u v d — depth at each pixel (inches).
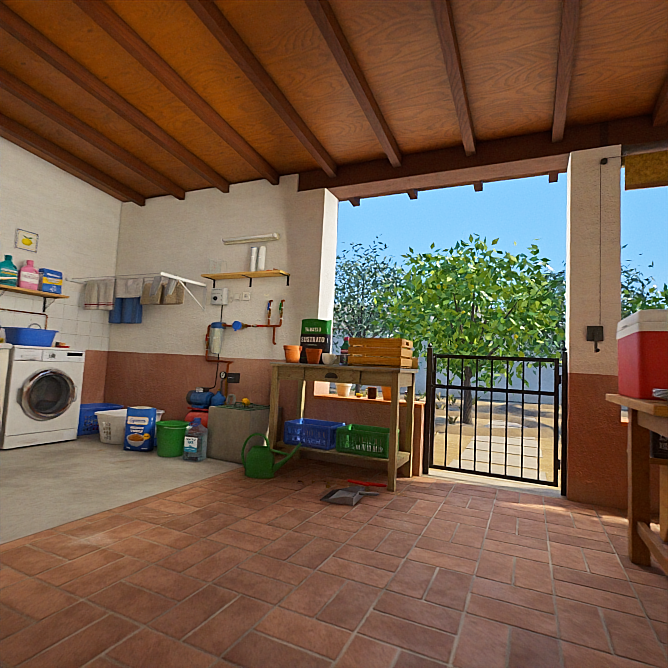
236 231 164.85
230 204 167.37
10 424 133.38
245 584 60.69
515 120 118.33
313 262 148.98
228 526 81.69
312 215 150.91
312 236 150.12
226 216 167.68
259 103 121.02
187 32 99.14
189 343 169.78
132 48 100.40
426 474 129.72
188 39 101.11
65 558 65.74
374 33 94.82
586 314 112.26
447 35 89.20
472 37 93.55
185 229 176.40
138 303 175.66
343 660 46.09
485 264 234.74
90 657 44.58
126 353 184.51
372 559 70.62
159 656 45.26
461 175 135.01
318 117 124.67
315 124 127.96
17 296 156.00
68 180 172.54
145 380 178.20
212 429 136.95
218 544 73.33
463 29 91.81
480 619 55.03
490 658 47.63
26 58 111.99
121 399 183.22
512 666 46.50
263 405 148.03
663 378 62.48
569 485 110.35
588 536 85.79
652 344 63.33
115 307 180.35
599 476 107.78
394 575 65.73
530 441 205.44
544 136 121.41
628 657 49.01
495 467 144.86
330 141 135.64
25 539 71.46
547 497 111.83
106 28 95.39
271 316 154.37
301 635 49.96
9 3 95.76
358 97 109.61
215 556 68.82
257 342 155.92
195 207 175.15
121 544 71.41
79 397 153.74
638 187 111.68
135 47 100.39
